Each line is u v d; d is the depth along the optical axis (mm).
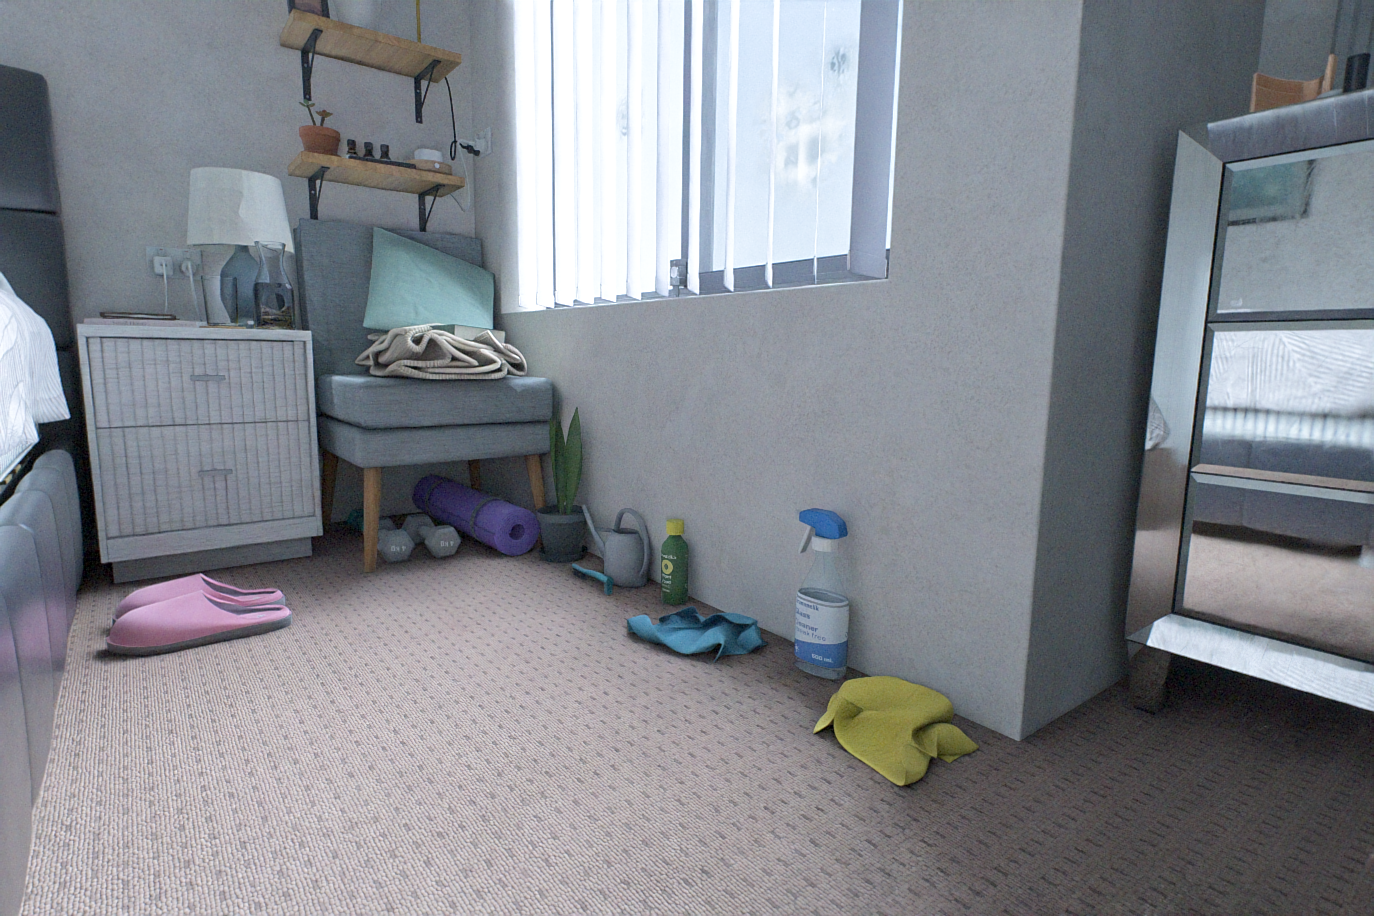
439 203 2221
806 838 769
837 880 708
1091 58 867
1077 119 864
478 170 2240
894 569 1110
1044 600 965
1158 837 779
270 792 835
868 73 1112
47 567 882
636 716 1022
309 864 719
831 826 789
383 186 2079
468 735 965
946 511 1031
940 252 1008
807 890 694
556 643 1275
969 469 998
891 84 1172
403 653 1224
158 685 1095
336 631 1315
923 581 1071
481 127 2198
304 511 1735
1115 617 1119
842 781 873
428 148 2182
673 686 1117
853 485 1162
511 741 952
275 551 1748
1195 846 765
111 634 1200
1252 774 901
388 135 2110
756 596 1367
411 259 1967
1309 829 796
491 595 1522
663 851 745
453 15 2179
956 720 1024
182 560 1635
